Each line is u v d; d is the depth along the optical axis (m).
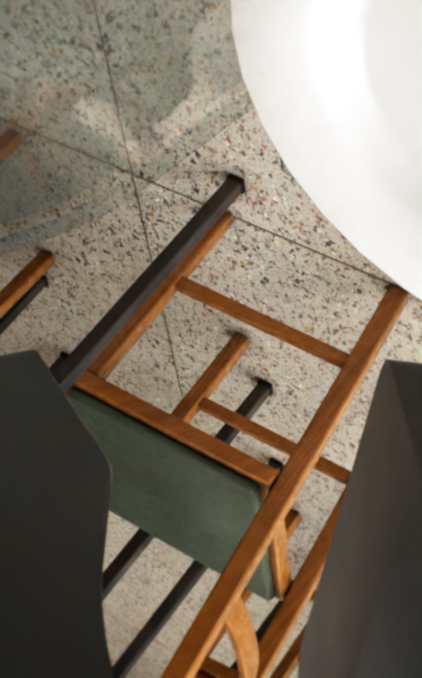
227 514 2.225
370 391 2.616
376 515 0.158
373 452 0.163
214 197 2.336
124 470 2.350
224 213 2.448
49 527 0.125
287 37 0.459
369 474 0.164
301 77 0.470
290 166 0.504
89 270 2.937
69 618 0.115
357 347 2.243
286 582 2.374
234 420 2.628
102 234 2.790
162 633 4.482
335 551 0.181
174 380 3.079
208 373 2.692
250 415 2.798
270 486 2.106
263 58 0.471
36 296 3.187
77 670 0.110
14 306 3.030
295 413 2.856
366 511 0.164
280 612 2.365
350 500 0.174
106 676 0.110
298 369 2.717
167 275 2.270
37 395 0.144
